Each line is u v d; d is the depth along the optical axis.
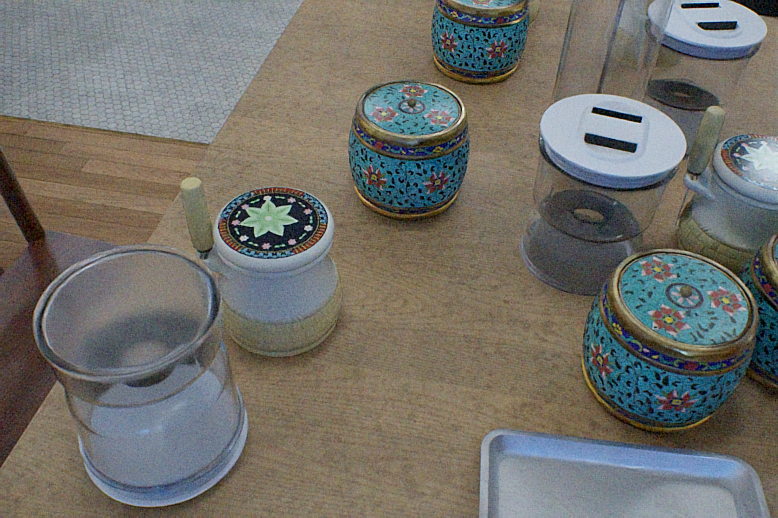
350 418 0.589
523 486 0.550
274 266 0.559
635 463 0.561
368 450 0.569
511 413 0.597
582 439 0.561
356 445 0.572
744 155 0.674
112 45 2.498
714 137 0.666
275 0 2.773
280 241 0.574
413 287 0.694
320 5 1.099
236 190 0.787
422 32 1.049
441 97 0.744
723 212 0.680
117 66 2.403
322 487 0.546
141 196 1.943
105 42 2.511
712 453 0.555
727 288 0.564
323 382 0.613
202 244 0.593
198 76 2.374
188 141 2.121
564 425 0.590
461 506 0.538
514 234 0.751
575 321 0.670
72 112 2.209
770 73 0.997
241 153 0.834
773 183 0.645
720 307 0.549
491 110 0.912
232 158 0.827
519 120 0.898
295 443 0.571
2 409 0.926
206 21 2.639
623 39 0.979
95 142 2.106
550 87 0.954
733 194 0.658
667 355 0.526
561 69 0.988
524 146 0.860
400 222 0.758
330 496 0.541
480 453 0.570
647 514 0.537
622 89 0.956
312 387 0.609
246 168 0.815
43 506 0.529
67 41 2.508
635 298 0.554
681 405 0.547
